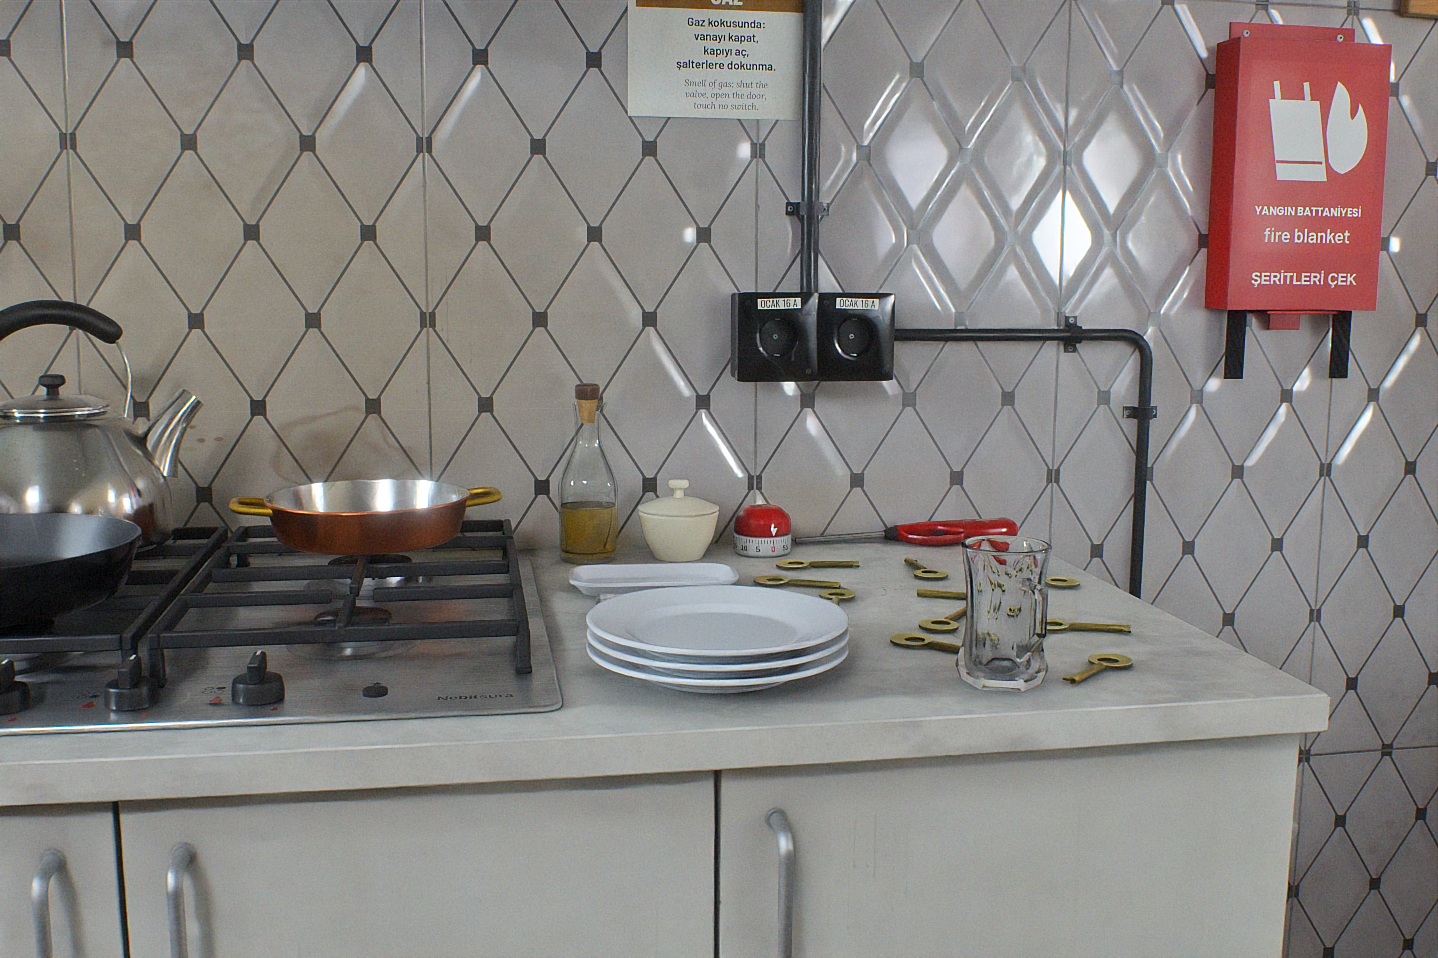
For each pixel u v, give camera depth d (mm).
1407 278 1670
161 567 1396
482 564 1241
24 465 1198
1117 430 1632
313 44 1417
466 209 1468
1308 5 1598
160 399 1441
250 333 1448
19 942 913
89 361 1424
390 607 1243
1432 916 1810
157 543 1270
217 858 928
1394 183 1649
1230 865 1065
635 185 1495
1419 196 1657
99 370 1427
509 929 971
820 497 1580
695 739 943
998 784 1020
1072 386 1614
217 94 1408
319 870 942
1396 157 1644
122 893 928
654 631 1078
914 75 1530
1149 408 1613
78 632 1149
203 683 1014
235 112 1414
